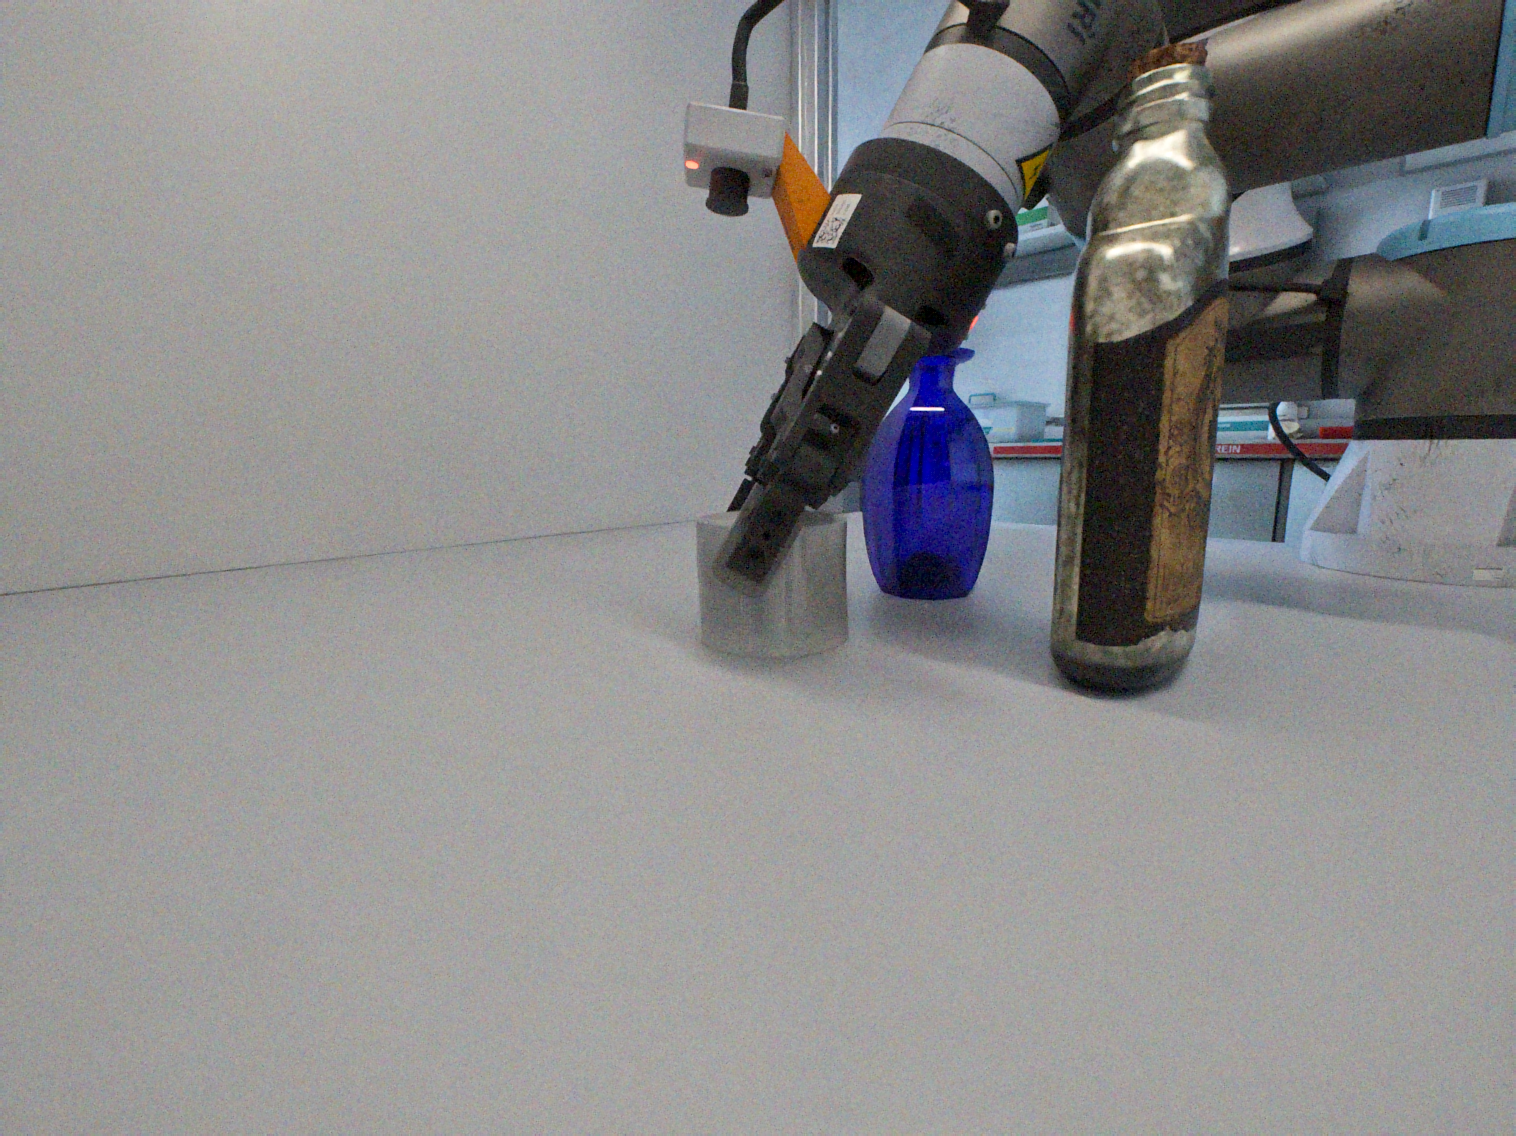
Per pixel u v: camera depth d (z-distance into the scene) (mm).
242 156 437
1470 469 362
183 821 143
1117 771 161
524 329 584
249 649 271
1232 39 255
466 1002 95
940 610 322
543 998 96
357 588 392
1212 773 159
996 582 386
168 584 411
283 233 457
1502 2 203
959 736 182
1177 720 190
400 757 173
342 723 195
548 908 115
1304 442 1426
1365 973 98
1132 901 115
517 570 445
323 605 348
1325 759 165
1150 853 128
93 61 384
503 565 465
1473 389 360
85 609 345
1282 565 429
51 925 111
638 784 158
